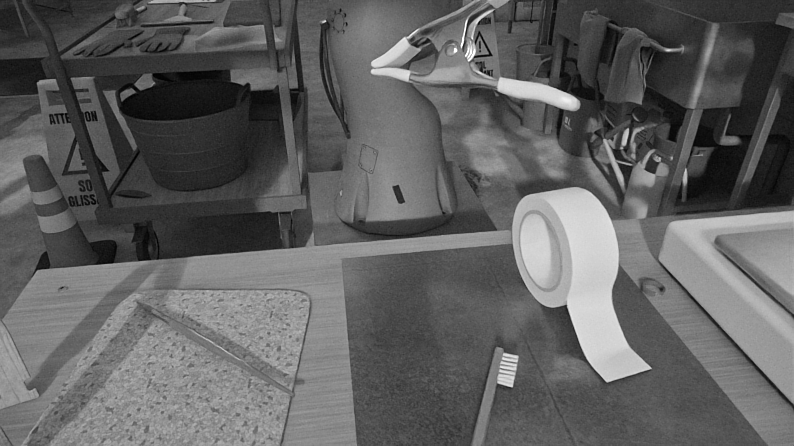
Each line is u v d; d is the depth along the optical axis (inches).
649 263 24.53
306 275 24.08
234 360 19.16
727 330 19.93
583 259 19.39
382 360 19.63
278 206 74.10
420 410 17.75
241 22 74.39
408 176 36.92
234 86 82.02
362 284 23.39
